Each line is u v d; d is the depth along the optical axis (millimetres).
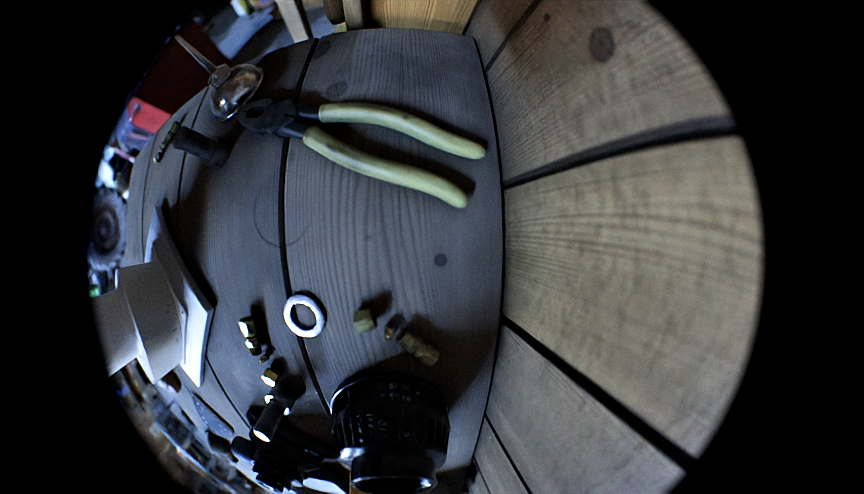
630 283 54
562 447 68
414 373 161
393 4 90
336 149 111
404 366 158
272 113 95
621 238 59
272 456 92
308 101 114
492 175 150
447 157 142
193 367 98
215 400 120
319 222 132
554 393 94
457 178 145
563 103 73
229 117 91
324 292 139
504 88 124
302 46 95
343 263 139
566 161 89
